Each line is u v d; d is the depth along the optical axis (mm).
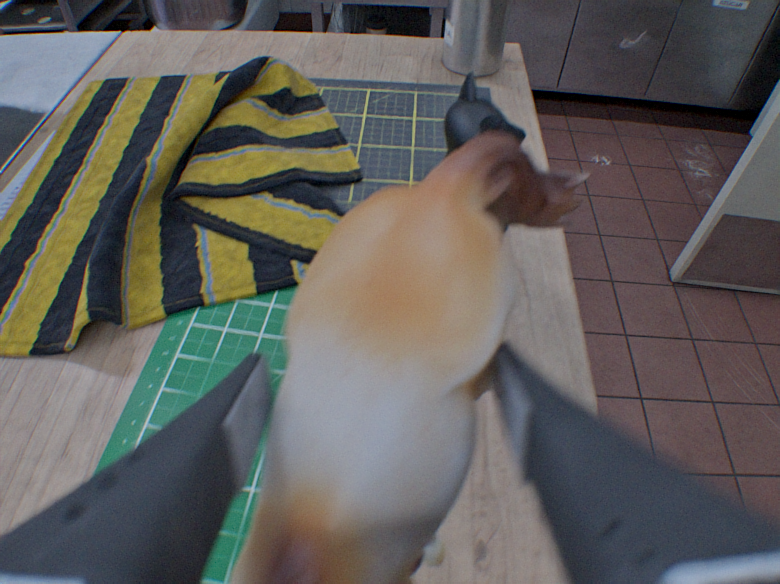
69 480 289
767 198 1274
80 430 309
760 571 54
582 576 67
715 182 1892
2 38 656
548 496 84
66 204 431
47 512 72
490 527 278
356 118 515
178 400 320
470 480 295
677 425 1273
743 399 1318
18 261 390
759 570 54
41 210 427
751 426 1268
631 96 2020
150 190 400
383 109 526
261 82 503
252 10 2093
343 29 2273
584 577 66
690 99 1976
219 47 620
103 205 430
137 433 306
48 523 69
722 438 1251
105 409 319
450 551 270
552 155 1966
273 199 423
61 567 61
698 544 59
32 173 458
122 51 618
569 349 351
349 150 475
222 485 94
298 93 527
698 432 1261
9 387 326
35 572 60
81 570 61
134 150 479
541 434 89
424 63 596
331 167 456
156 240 403
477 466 300
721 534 60
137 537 67
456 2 524
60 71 590
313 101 527
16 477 289
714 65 1855
